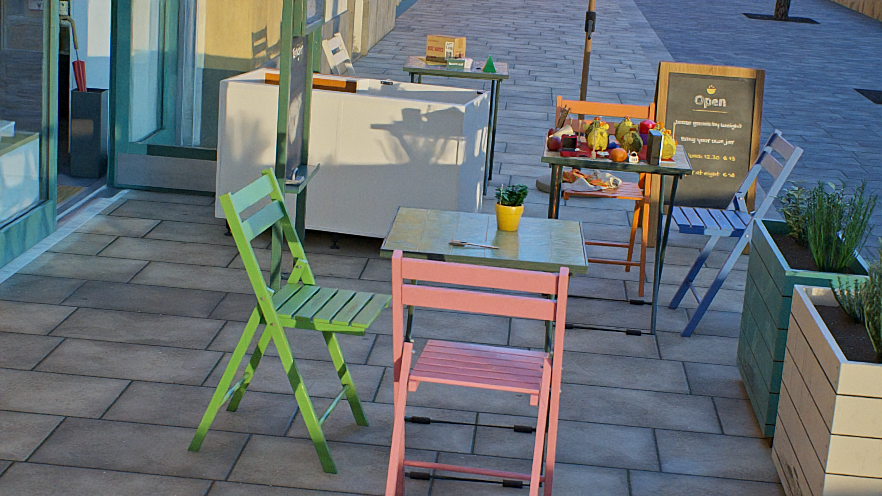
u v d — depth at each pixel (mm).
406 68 8554
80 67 8456
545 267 4356
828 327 4463
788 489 4512
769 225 5650
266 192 4786
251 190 4664
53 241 7049
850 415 3975
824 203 5394
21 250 6777
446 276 3913
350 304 4706
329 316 4563
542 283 3877
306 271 4910
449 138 7024
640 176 6968
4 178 6668
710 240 6617
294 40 6106
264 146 7236
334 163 7175
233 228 4462
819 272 4897
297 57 6215
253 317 4542
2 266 6547
